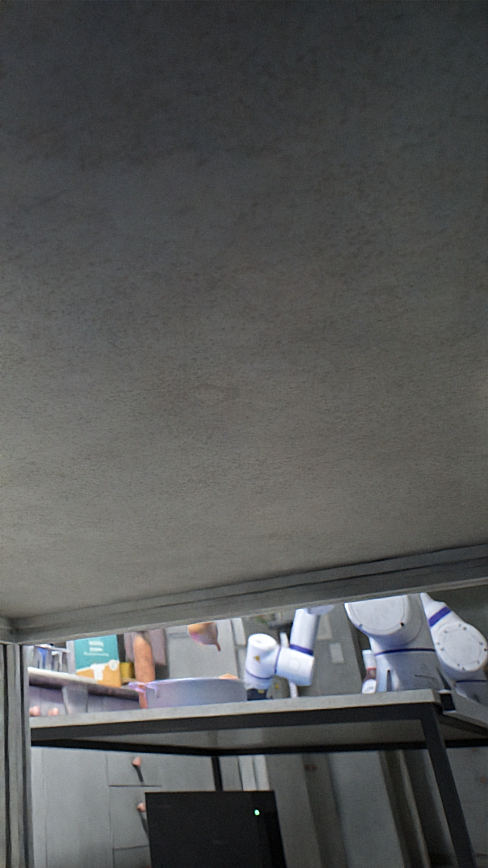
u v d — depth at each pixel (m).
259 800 2.446
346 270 0.562
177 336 0.641
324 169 0.470
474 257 0.551
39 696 2.929
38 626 1.651
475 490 0.987
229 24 0.380
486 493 0.998
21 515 1.051
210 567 1.312
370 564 1.294
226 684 2.214
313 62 0.401
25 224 0.512
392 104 0.426
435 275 0.570
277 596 1.366
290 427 0.806
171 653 4.589
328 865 4.587
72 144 0.449
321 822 4.711
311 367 0.692
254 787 4.048
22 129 0.438
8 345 0.650
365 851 4.811
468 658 2.621
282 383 0.718
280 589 1.378
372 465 0.905
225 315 0.614
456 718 1.894
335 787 5.038
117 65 0.401
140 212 0.503
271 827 2.457
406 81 0.412
